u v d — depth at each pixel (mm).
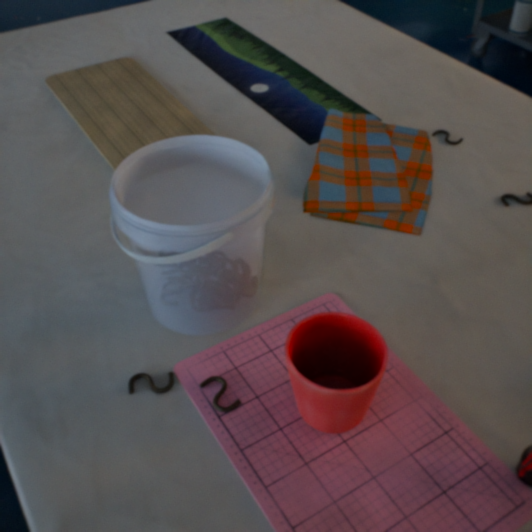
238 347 785
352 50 1438
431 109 1233
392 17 3682
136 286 873
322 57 1413
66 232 963
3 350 791
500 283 867
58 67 1392
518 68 3165
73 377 758
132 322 824
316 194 1015
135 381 753
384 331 805
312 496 638
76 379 756
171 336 804
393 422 701
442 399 727
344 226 966
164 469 666
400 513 624
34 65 1401
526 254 913
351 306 839
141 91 1294
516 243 931
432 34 3493
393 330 806
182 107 1241
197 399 728
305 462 666
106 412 720
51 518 628
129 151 1124
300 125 1190
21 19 3737
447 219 974
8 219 991
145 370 765
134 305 846
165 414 719
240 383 744
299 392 655
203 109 1245
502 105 1238
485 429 697
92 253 926
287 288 866
